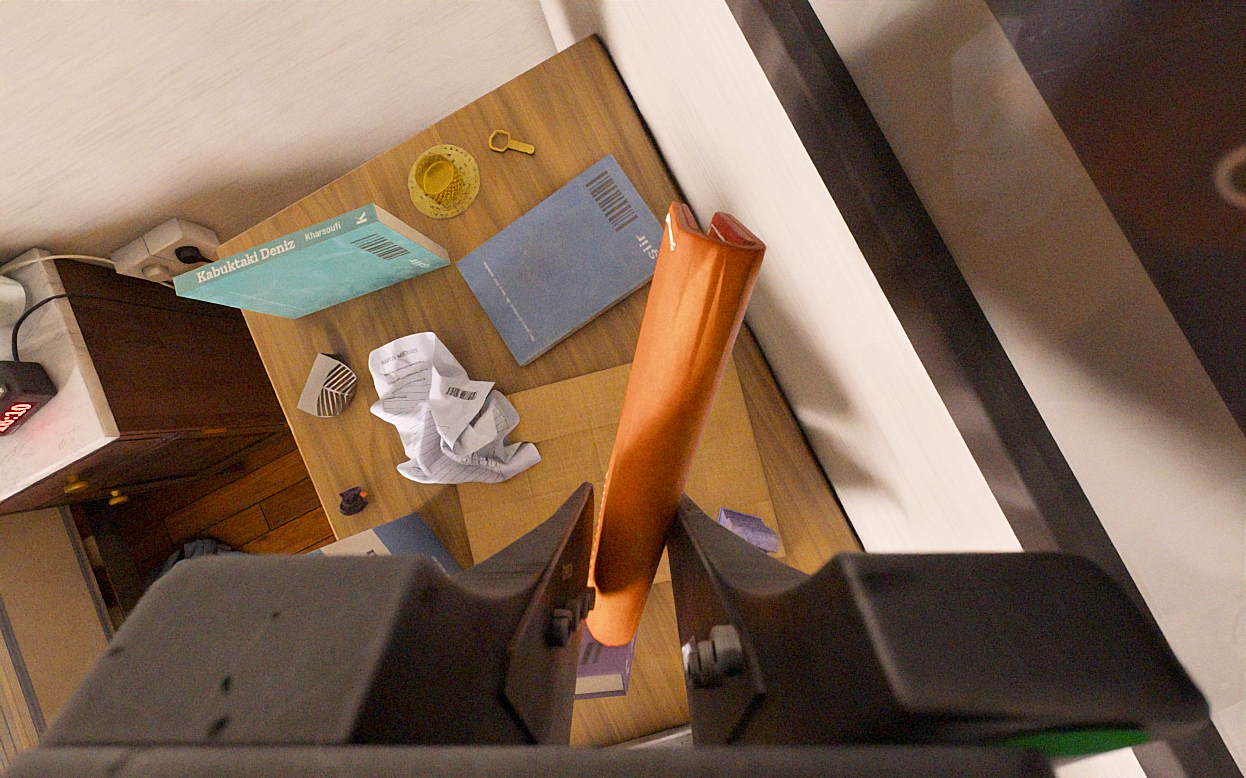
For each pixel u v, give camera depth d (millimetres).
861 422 288
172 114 759
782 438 447
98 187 817
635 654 456
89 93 680
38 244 866
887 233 132
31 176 750
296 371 507
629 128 474
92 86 674
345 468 497
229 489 1507
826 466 431
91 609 1119
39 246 871
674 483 108
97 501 1199
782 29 137
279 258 382
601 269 457
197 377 1057
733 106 248
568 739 106
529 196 484
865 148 133
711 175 345
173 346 1038
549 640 80
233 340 1195
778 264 297
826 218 208
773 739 52
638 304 467
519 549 89
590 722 459
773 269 311
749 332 455
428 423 456
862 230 141
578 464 464
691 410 99
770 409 449
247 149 878
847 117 134
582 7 508
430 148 497
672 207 130
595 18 472
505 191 487
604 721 457
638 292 468
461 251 490
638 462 108
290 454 1487
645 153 471
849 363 262
